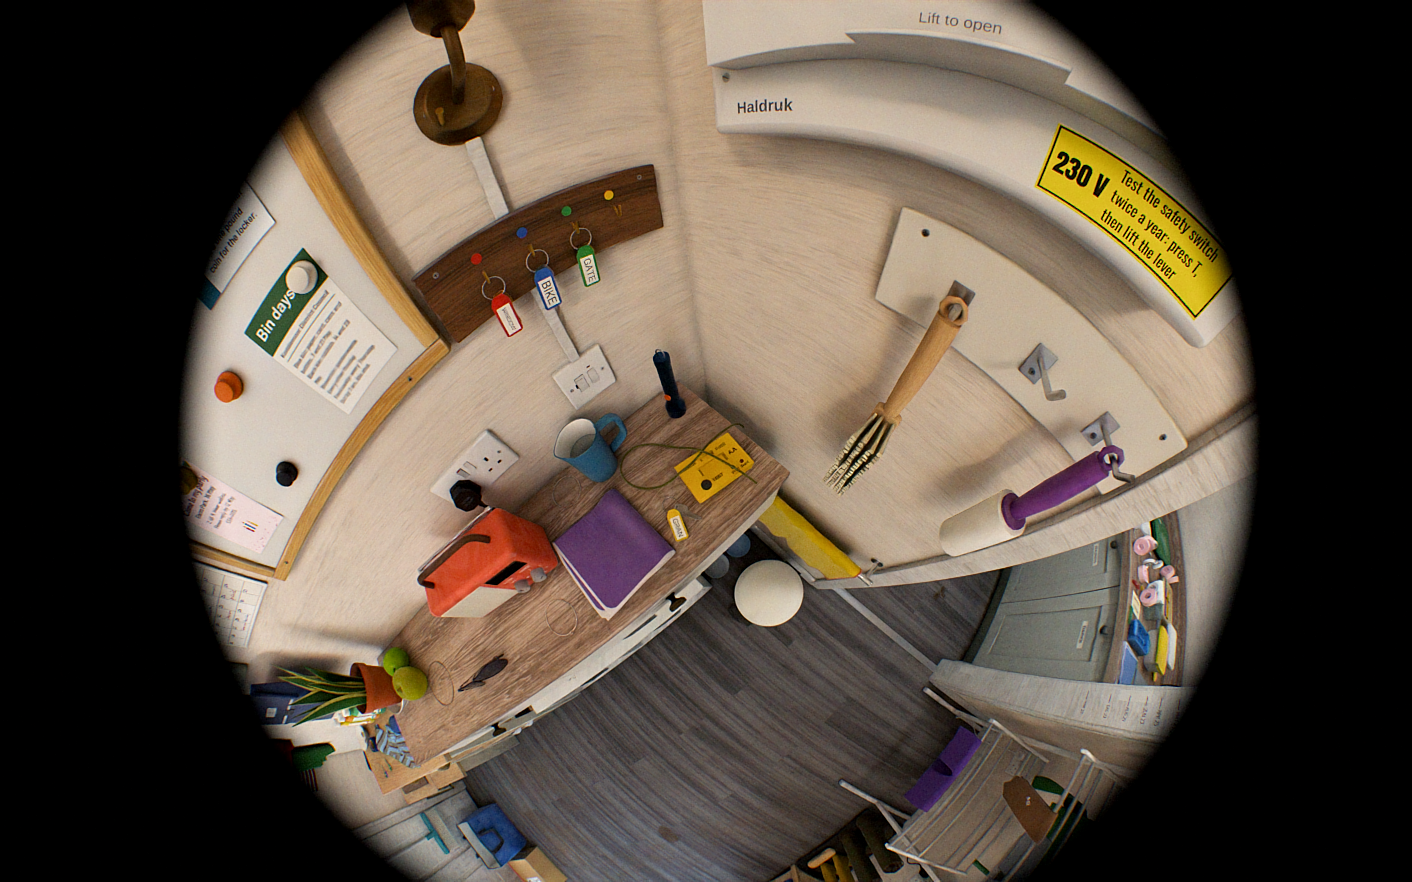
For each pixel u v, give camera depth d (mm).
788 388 435
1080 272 58
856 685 881
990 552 244
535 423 377
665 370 423
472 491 307
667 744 775
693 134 197
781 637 1062
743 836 422
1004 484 204
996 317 127
